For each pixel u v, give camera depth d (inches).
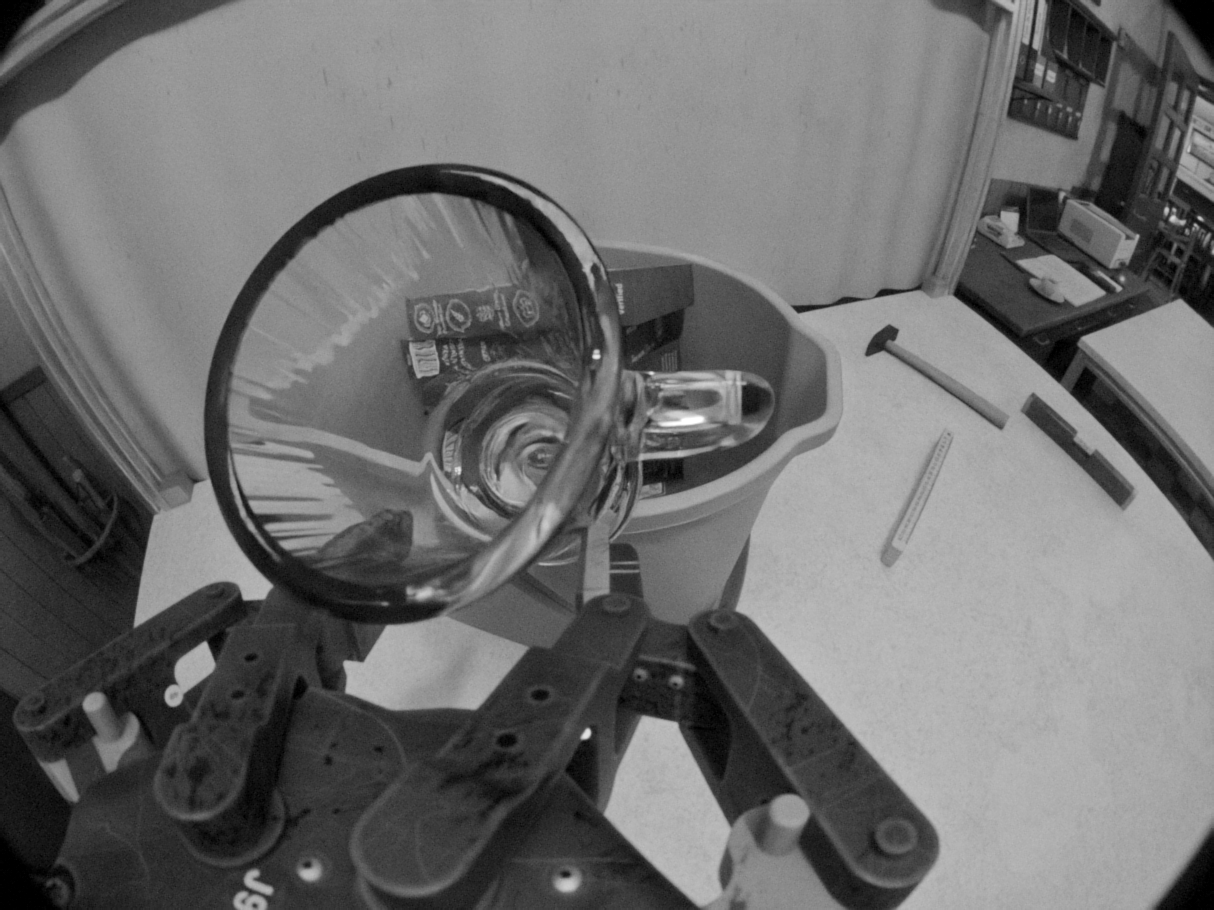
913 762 13.83
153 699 2.36
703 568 13.22
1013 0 17.18
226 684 2.12
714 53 19.38
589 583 3.94
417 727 2.36
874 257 32.08
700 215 25.93
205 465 23.50
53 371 14.31
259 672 2.27
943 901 9.92
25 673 23.34
